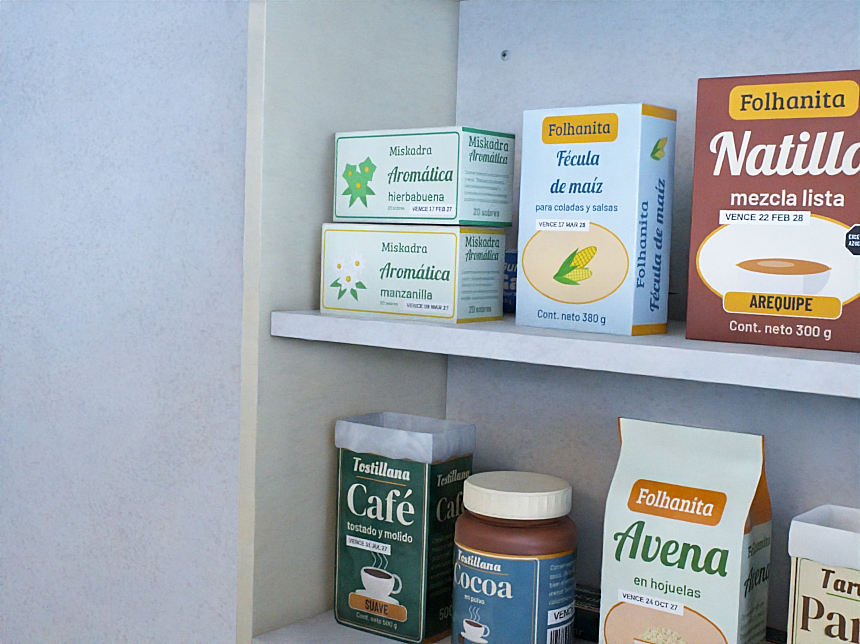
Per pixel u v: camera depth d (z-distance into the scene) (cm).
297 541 89.8
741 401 87.6
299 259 87.8
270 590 87.7
